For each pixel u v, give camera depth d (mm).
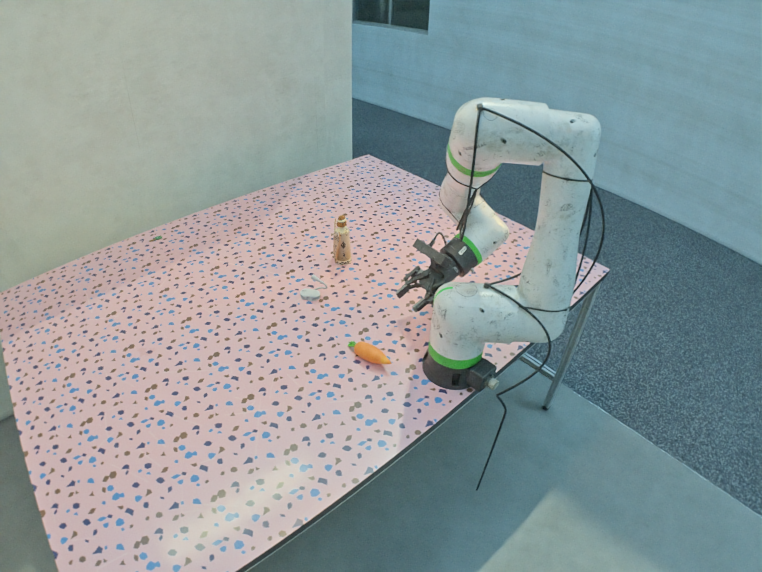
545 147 805
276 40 1935
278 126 2177
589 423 1919
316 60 2132
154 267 1463
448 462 1775
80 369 1087
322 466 917
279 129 2190
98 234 1790
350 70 2300
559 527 1533
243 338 1213
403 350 1195
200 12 1636
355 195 1901
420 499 1643
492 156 838
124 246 1564
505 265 1519
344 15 2102
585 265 1535
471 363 1058
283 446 952
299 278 1433
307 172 2442
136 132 1709
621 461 1751
